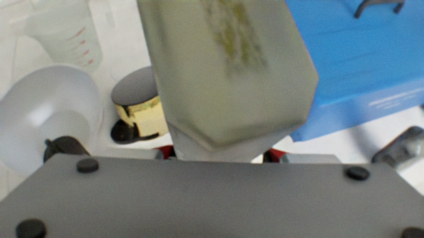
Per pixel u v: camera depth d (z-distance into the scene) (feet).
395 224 0.181
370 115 1.731
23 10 1.991
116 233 0.170
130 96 1.398
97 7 2.168
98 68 1.986
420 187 4.659
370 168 0.268
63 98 1.798
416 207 0.199
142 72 1.465
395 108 1.783
